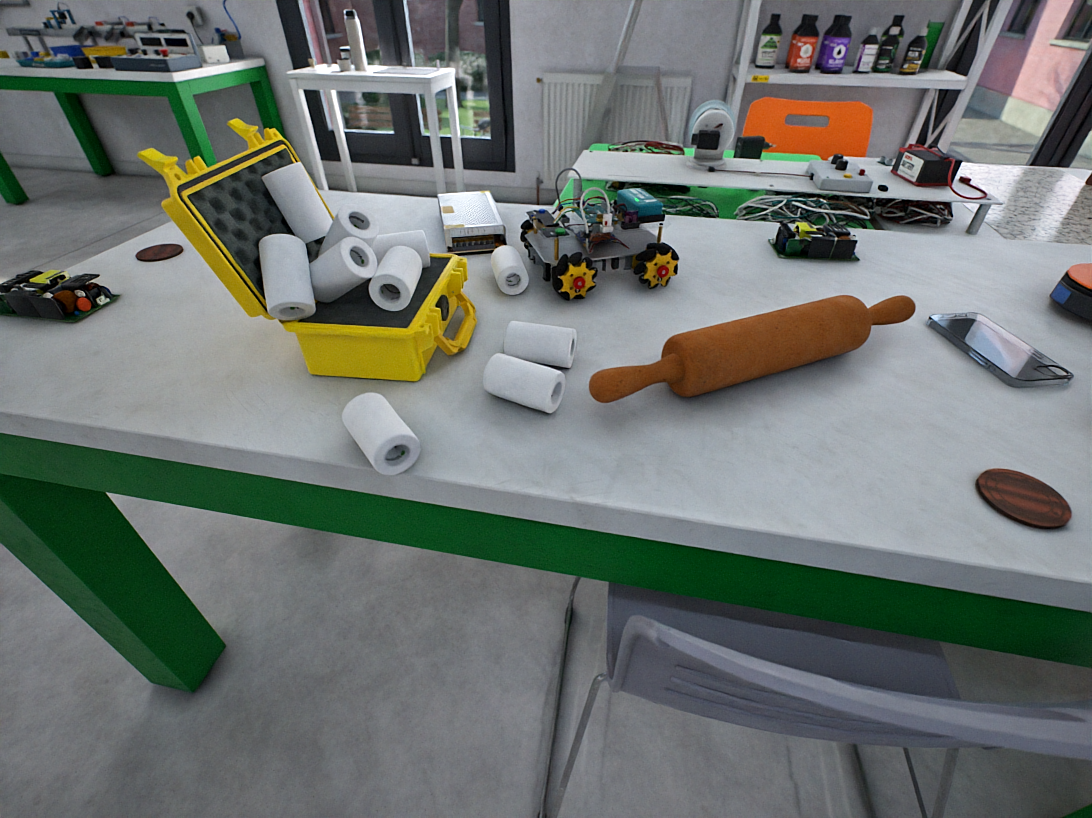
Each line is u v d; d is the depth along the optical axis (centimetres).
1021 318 69.8
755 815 89.8
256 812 89.8
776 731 54.3
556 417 53.4
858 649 66.7
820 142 175.1
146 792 92.0
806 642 67.7
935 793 92.4
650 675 52.1
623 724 100.8
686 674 48.6
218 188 51.5
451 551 54.3
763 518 43.4
